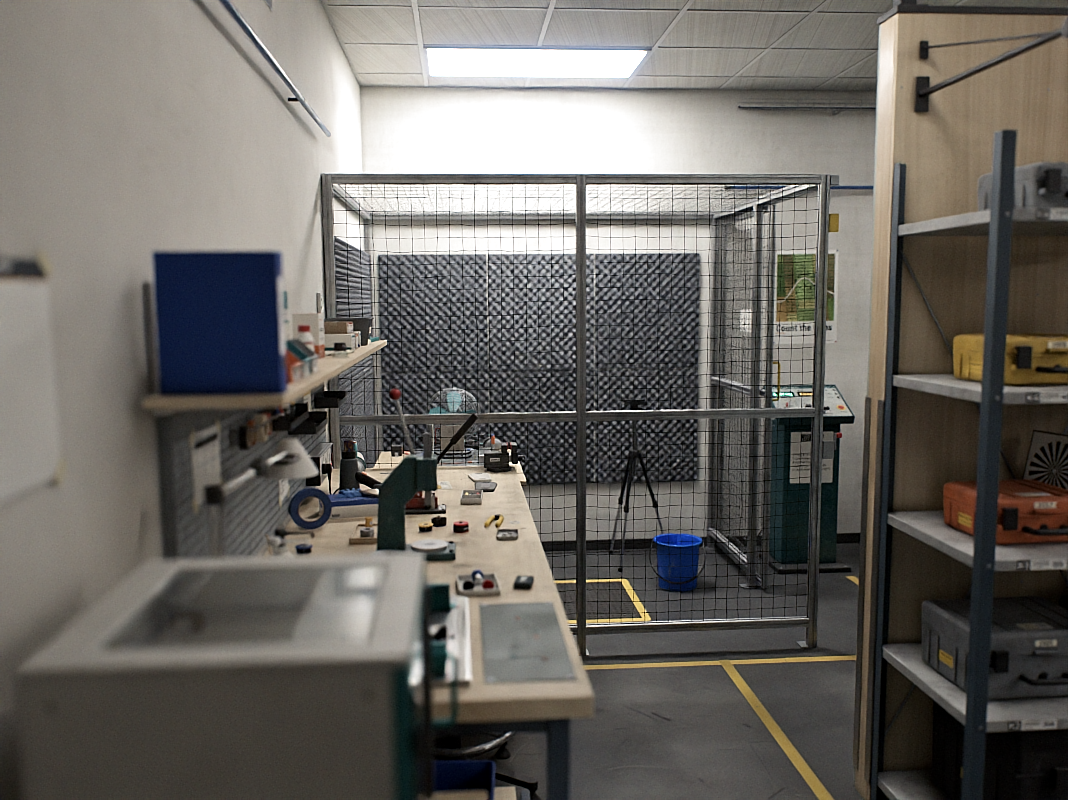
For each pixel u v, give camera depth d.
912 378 2.608
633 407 5.511
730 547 5.429
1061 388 2.289
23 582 1.180
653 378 5.791
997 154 2.161
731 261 5.755
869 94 5.699
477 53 4.735
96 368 1.429
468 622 1.987
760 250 4.883
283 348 1.627
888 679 2.867
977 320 2.756
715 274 5.711
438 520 2.884
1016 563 2.269
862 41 4.615
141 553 1.616
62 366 1.307
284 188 3.017
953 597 2.852
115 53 1.532
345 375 4.239
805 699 3.681
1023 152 2.708
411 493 2.517
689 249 5.727
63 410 1.308
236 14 2.167
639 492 5.881
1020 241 2.738
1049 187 2.264
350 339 3.006
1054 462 2.702
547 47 4.665
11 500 1.152
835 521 5.448
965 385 2.388
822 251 4.016
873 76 5.348
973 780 2.323
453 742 2.981
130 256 1.586
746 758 3.212
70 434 1.330
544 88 5.552
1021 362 2.310
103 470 1.451
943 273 2.732
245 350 1.593
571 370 5.760
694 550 5.050
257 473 1.809
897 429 2.777
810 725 3.456
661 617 4.646
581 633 4.142
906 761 2.903
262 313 1.588
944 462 2.800
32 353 1.202
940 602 2.659
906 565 2.829
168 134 1.807
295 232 3.208
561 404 5.769
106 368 1.470
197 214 2.000
